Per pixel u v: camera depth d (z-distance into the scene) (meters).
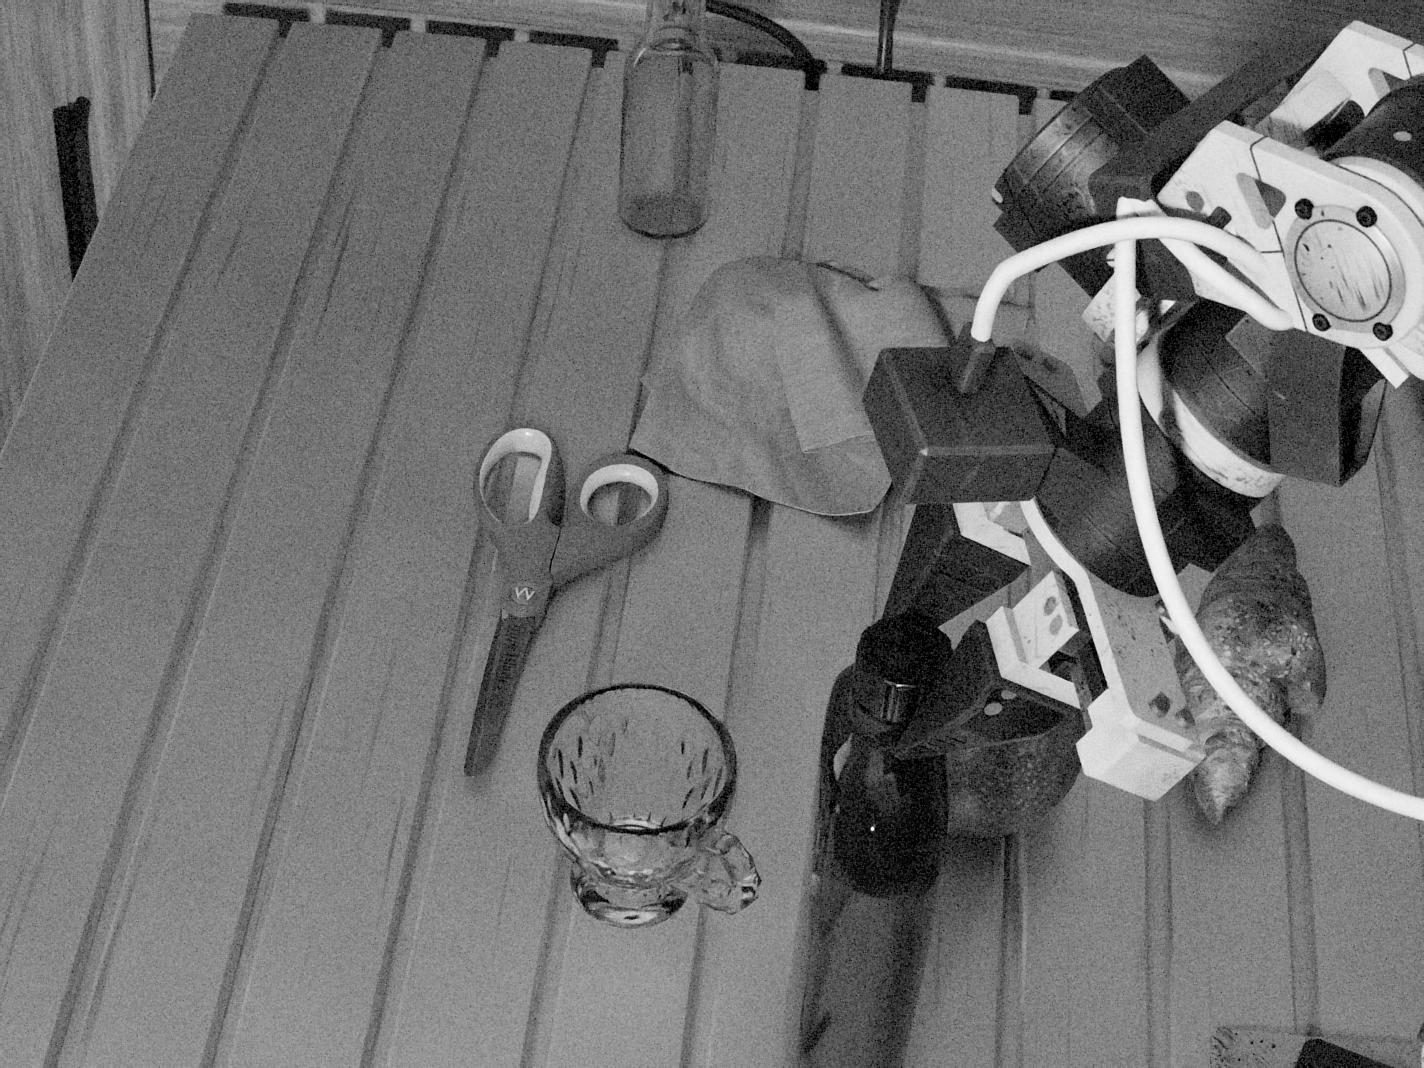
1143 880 1.050
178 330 1.249
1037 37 1.501
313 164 1.348
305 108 1.383
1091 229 0.701
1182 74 1.488
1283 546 1.153
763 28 1.491
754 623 1.154
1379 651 1.150
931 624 0.848
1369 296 0.682
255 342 1.246
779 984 1.003
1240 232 0.703
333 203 1.345
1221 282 0.697
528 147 1.370
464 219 1.323
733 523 1.180
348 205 1.326
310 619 1.121
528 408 1.226
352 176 1.343
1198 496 0.761
